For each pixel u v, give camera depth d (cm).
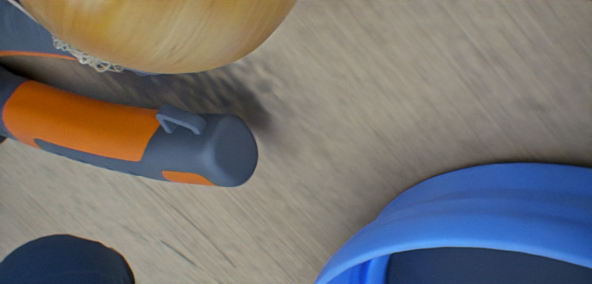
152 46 25.0
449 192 33.3
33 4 25.2
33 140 39.7
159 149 36.0
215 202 42.1
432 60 32.0
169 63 25.6
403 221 32.7
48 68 41.1
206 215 43.0
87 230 48.1
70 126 38.6
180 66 25.8
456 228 31.1
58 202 47.6
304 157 37.8
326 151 37.0
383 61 32.9
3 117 40.0
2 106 40.0
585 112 30.7
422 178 35.7
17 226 50.8
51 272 14.8
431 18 30.9
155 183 43.1
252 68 35.8
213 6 24.6
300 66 34.7
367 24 32.2
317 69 34.5
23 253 15.1
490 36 30.4
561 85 30.4
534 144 32.4
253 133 38.1
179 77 37.9
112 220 46.5
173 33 24.8
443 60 31.8
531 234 29.8
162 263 47.1
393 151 35.5
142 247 47.0
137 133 36.9
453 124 33.4
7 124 40.0
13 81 40.6
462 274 37.4
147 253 47.1
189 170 35.5
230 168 35.1
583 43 29.1
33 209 49.0
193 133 35.4
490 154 33.5
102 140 37.7
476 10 30.0
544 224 29.9
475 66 31.4
